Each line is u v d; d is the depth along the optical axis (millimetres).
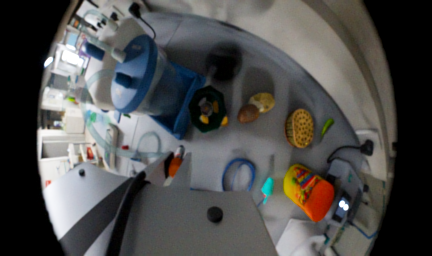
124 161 336
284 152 256
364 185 106
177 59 301
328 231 213
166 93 281
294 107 252
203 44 289
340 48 66
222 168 280
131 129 328
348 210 126
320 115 237
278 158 259
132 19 129
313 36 95
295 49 144
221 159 280
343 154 215
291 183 218
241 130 273
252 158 269
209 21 267
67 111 1023
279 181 257
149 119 314
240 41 273
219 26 271
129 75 114
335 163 194
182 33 300
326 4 56
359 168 186
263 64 264
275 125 260
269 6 106
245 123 247
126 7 186
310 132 212
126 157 333
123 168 337
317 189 135
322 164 234
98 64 116
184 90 273
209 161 285
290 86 253
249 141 270
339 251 448
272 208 259
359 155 190
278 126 259
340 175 161
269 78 262
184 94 272
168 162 129
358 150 192
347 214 123
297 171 219
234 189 275
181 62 298
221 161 280
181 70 245
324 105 233
